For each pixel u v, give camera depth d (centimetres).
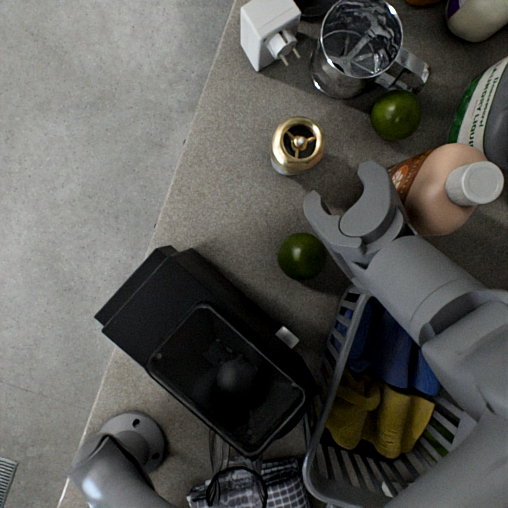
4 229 150.0
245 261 63.1
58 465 155.8
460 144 42.3
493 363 21.3
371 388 60.7
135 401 63.9
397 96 55.6
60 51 146.9
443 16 61.8
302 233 58.2
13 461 154.8
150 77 148.3
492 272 64.3
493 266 64.3
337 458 60.5
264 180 62.4
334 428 60.0
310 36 61.3
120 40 147.3
